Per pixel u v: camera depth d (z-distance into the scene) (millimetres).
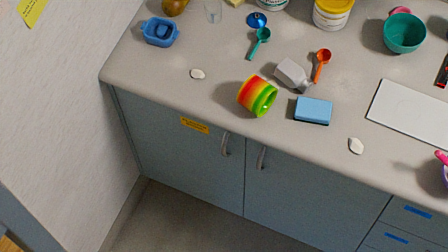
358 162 1494
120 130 1939
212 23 1688
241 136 1616
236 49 1648
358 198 1637
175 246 2310
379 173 1479
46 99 1414
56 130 1520
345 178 1565
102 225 2114
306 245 2301
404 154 1500
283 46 1650
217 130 1650
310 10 1702
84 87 1580
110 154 1934
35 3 1222
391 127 1526
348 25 1676
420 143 1513
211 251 2298
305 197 1793
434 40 1649
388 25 1628
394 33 1649
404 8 1684
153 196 2402
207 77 1611
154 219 2359
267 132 1535
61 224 1770
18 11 1179
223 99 1580
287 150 1522
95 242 2110
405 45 1636
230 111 1564
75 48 1455
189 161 1951
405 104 1554
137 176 2282
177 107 1583
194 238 2322
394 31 1646
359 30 1668
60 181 1654
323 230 1971
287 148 1520
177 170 2078
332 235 1976
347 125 1539
